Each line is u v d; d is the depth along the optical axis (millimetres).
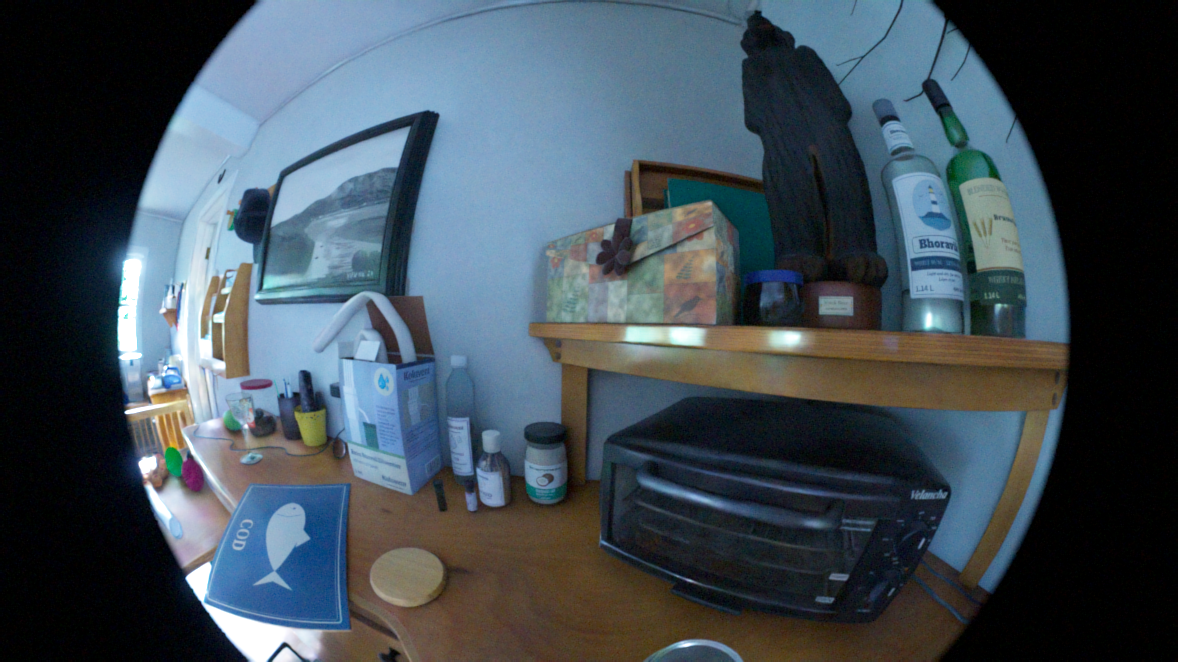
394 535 269
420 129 427
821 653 83
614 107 491
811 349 171
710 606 178
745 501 152
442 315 499
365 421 374
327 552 179
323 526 218
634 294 292
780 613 145
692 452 228
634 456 248
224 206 445
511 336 502
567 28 480
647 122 493
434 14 429
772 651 114
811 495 148
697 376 291
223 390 487
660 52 486
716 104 493
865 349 141
